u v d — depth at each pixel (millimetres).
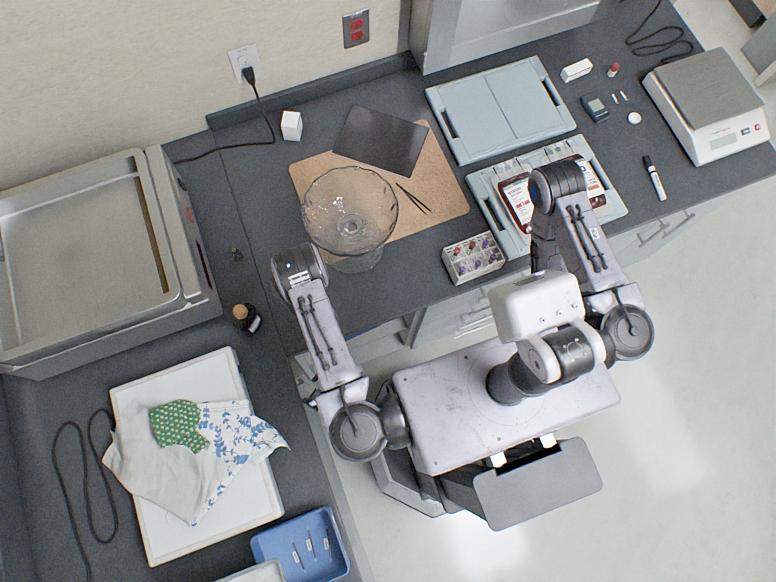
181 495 1144
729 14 2752
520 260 1383
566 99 1535
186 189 1368
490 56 1585
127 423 1197
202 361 1242
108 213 1267
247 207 1439
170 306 1155
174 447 1167
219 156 1489
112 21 1098
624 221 1414
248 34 1264
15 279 1218
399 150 1470
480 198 1414
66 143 1365
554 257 1104
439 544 1991
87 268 1224
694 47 1590
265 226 1421
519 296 592
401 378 852
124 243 1242
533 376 658
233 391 1220
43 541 1187
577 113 1520
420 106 1532
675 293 2283
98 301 1199
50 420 1270
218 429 1188
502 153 1482
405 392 846
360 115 1507
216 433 1186
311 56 1409
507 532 2001
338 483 1813
